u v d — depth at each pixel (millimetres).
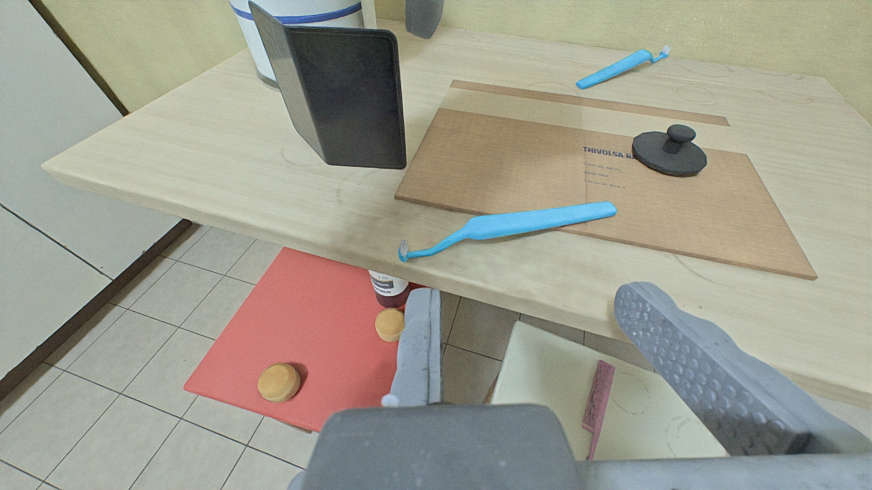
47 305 816
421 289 133
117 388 856
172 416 817
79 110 783
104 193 272
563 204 246
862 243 234
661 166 263
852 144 315
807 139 319
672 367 108
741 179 270
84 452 766
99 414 816
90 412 819
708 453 406
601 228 231
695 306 198
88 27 713
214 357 468
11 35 656
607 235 227
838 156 301
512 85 378
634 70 411
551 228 234
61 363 893
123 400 838
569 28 453
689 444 412
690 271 215
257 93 353
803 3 370
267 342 484
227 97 347
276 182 262
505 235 213
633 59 391
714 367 91
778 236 230
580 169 274
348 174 270
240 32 611
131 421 808
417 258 217
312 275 560
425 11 146
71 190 806
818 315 196
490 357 928
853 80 406
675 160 268
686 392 102
